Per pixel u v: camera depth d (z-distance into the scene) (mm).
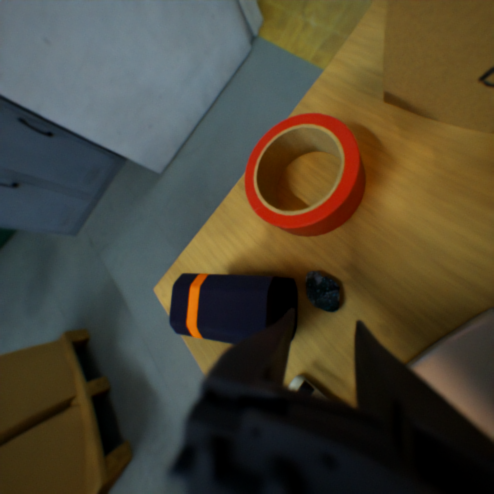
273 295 214
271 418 79
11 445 1326
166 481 1316
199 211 1504
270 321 207
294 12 1412
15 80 1091
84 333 1762
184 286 235
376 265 234
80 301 1878
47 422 1401
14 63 1070
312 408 86
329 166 268
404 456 92
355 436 79
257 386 91
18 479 1293
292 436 76
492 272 200
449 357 190
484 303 199
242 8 1385
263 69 1452
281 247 278
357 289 238
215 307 216
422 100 220
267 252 285
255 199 248
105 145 1375
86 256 1936
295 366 252
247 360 106
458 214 213
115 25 1124
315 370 243
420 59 191
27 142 1512
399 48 194
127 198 1826
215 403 92
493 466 83
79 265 1956
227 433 82
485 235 205
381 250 234
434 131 231
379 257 233
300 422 79
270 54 1445
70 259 2021
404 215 230
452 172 220
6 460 1303
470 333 187
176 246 1543
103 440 1541
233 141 1469
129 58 1200
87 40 1108
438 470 85
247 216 305
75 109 1209
